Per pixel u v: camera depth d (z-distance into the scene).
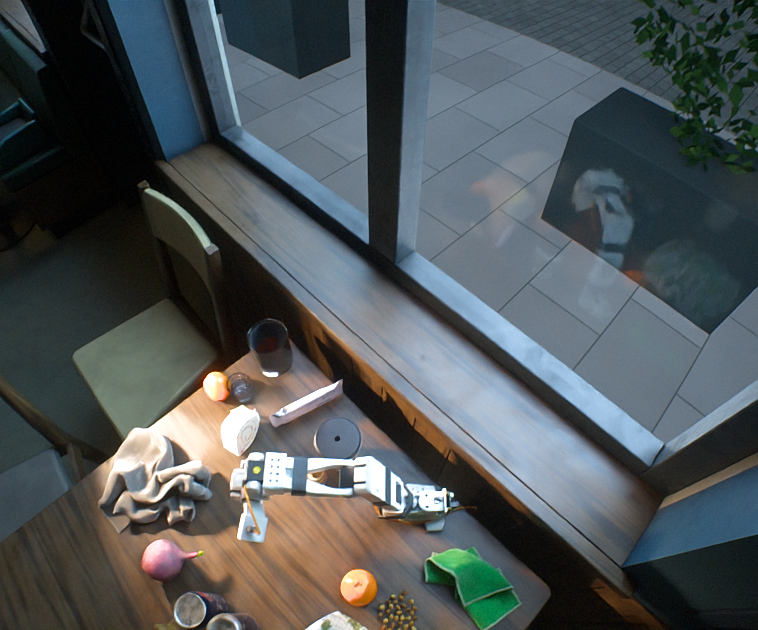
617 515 0.700
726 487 0.530
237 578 0.762
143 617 0.716
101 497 0.837
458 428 0.796
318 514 0.832
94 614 0.714
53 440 1.192
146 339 1.389
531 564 0.947
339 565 0.779
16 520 1.060
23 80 2.074
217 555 0.784
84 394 1.773
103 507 0.823
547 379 0.801
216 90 1.139
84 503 0.828
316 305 0.946
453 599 0.744
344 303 0.948
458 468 0.921
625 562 0.654
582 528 0.691
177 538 0.799
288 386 0.983
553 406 0.817
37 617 0.705
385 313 0.934
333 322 0.922
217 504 0.839
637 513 0.700
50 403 1.745
